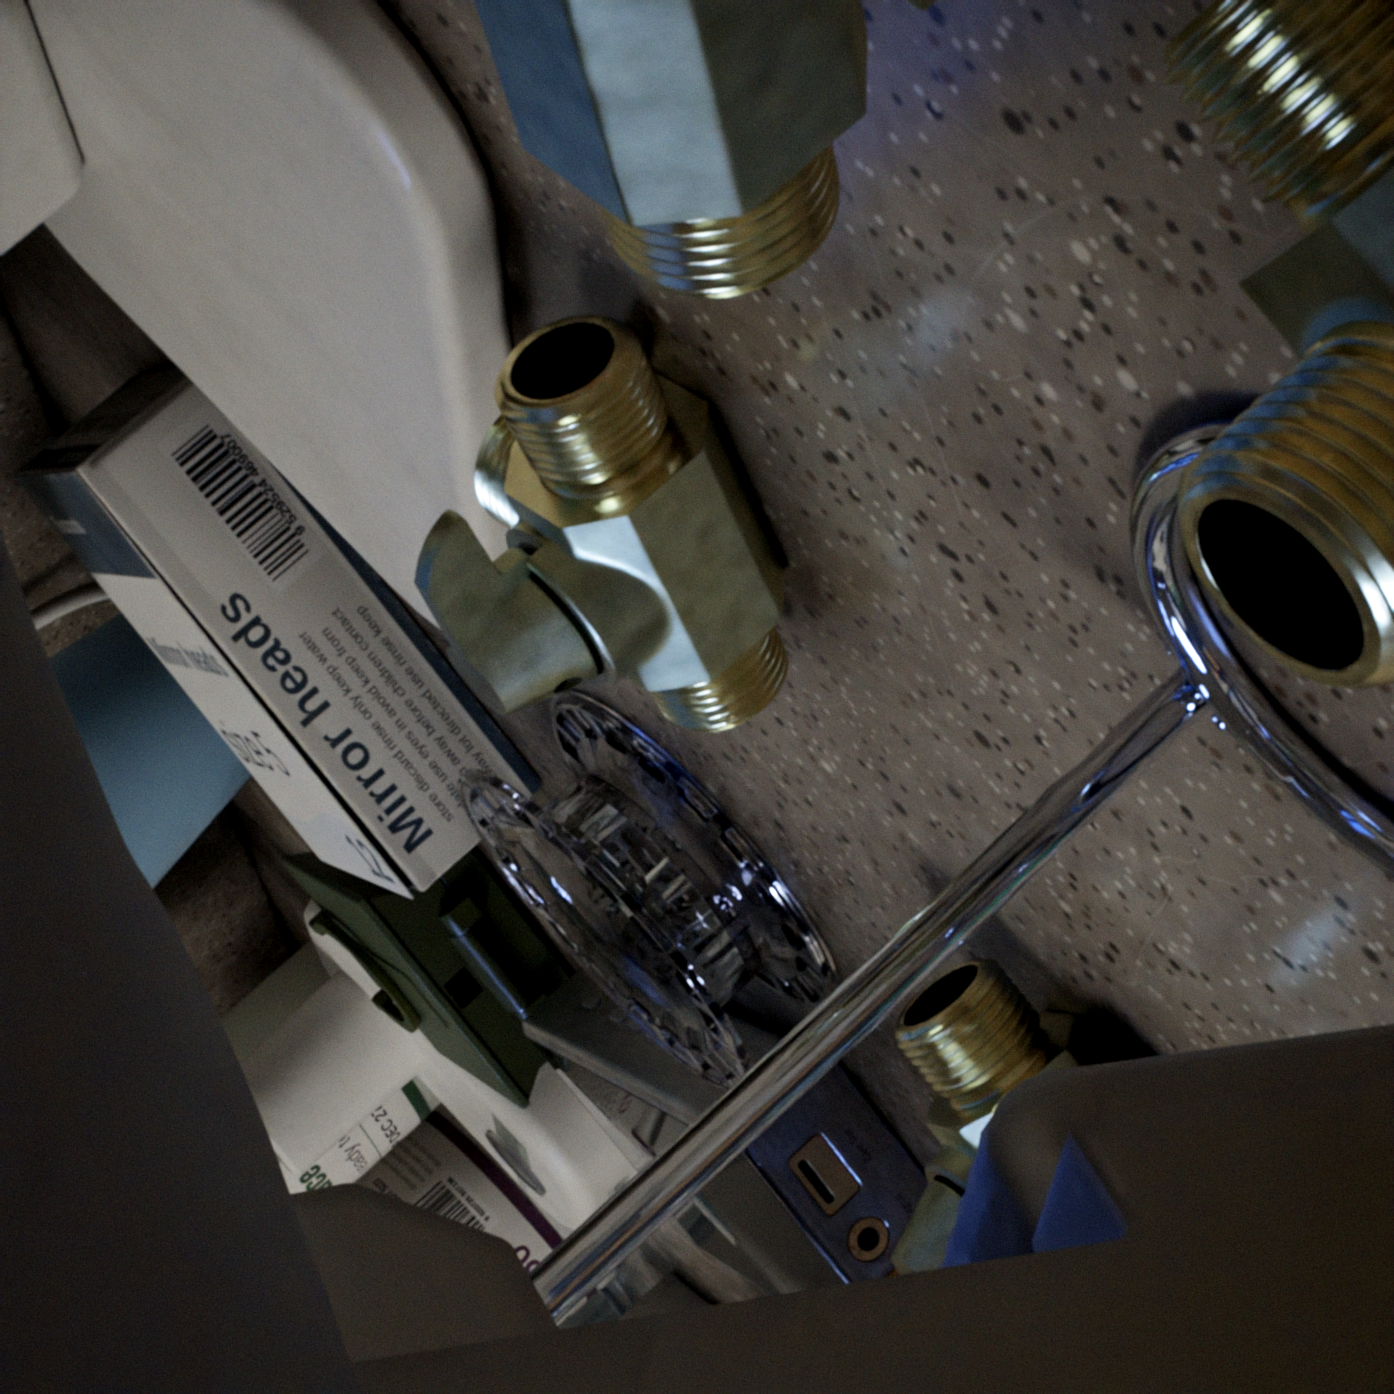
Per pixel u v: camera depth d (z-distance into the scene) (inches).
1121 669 13.77
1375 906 13.42
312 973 41.54
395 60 14.96
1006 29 10.39
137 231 20.35
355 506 21.17
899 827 18.36
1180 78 7.95
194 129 17.38
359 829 25.10
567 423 14.97
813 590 16.42
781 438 15.10
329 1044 36.03
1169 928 15.80
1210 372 11.04
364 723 24.96
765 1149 24.15
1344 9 7.59
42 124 19.11
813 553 15.98
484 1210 45.81
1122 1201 2.28
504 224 16.05
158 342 22.40
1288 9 7.59
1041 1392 2.11
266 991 41.67
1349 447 7.52
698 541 15.62
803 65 8.97
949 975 18.48
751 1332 2.11
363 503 20.90
